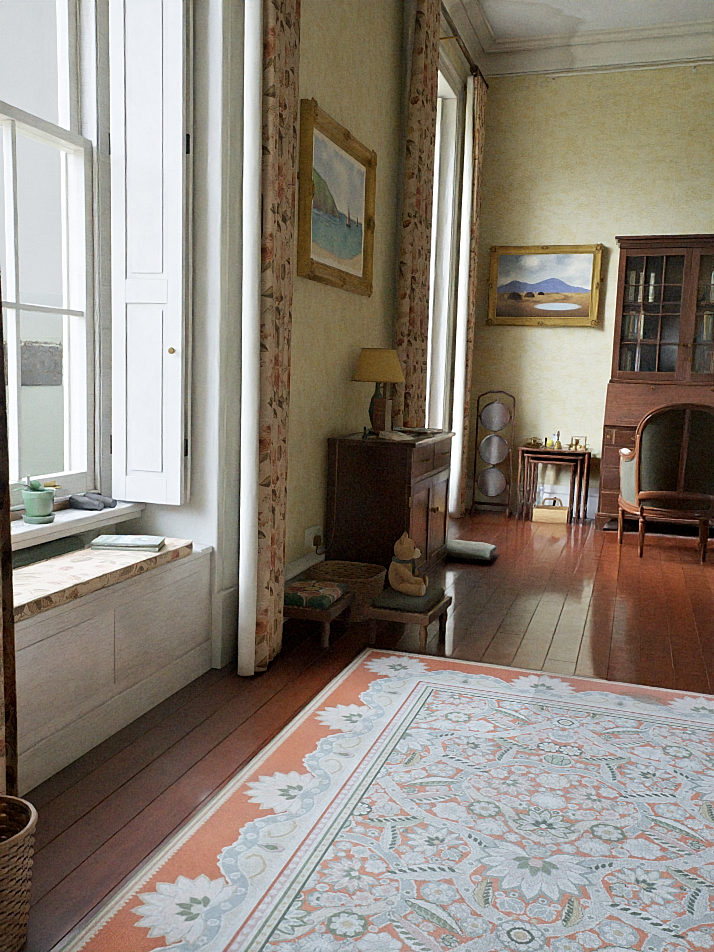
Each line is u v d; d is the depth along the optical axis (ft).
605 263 21.951
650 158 21.395
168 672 9.468
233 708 9.265
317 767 7.920
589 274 22.023
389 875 6.278
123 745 8.302
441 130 20.992
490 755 8.289
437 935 5.639
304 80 12.068
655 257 21.447
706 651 11.781
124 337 10.037
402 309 16.233
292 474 12.590
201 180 9.879
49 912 5.792
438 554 15.576
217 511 10.257
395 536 13.479
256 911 5.823
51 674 7.575
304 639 11.692
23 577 7.835
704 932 5.785
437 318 21.592
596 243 21.824
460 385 21.443
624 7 19.581
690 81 20.963
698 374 20.664
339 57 13.313
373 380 14.183
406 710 9.320
